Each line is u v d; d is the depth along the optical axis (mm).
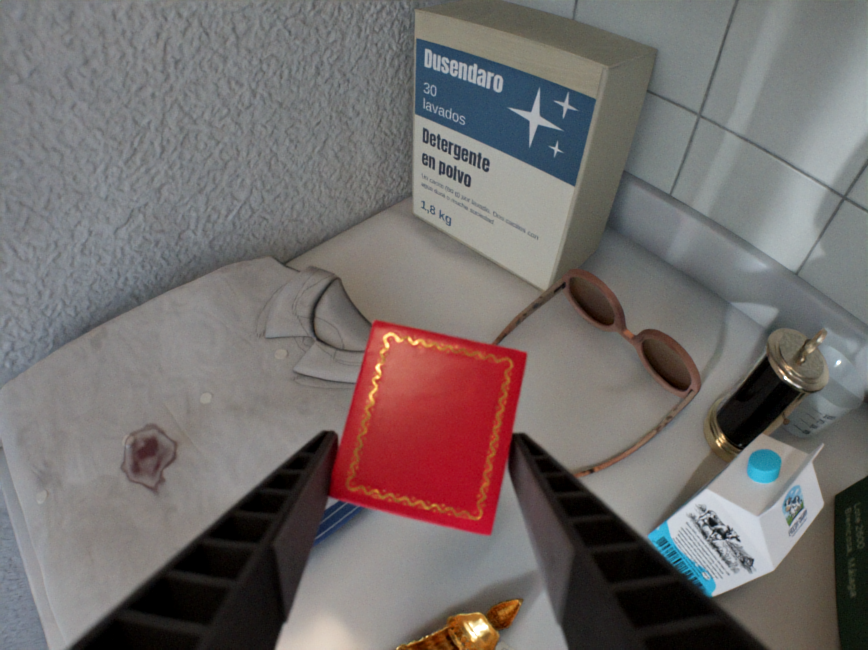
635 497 308
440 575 272
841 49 267
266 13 289
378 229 480
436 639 237
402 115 450
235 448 255
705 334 409
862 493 269
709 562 239
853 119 283
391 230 480
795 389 256
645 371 379
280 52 318
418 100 398
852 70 268
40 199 245
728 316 426
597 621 69
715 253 424
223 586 68
